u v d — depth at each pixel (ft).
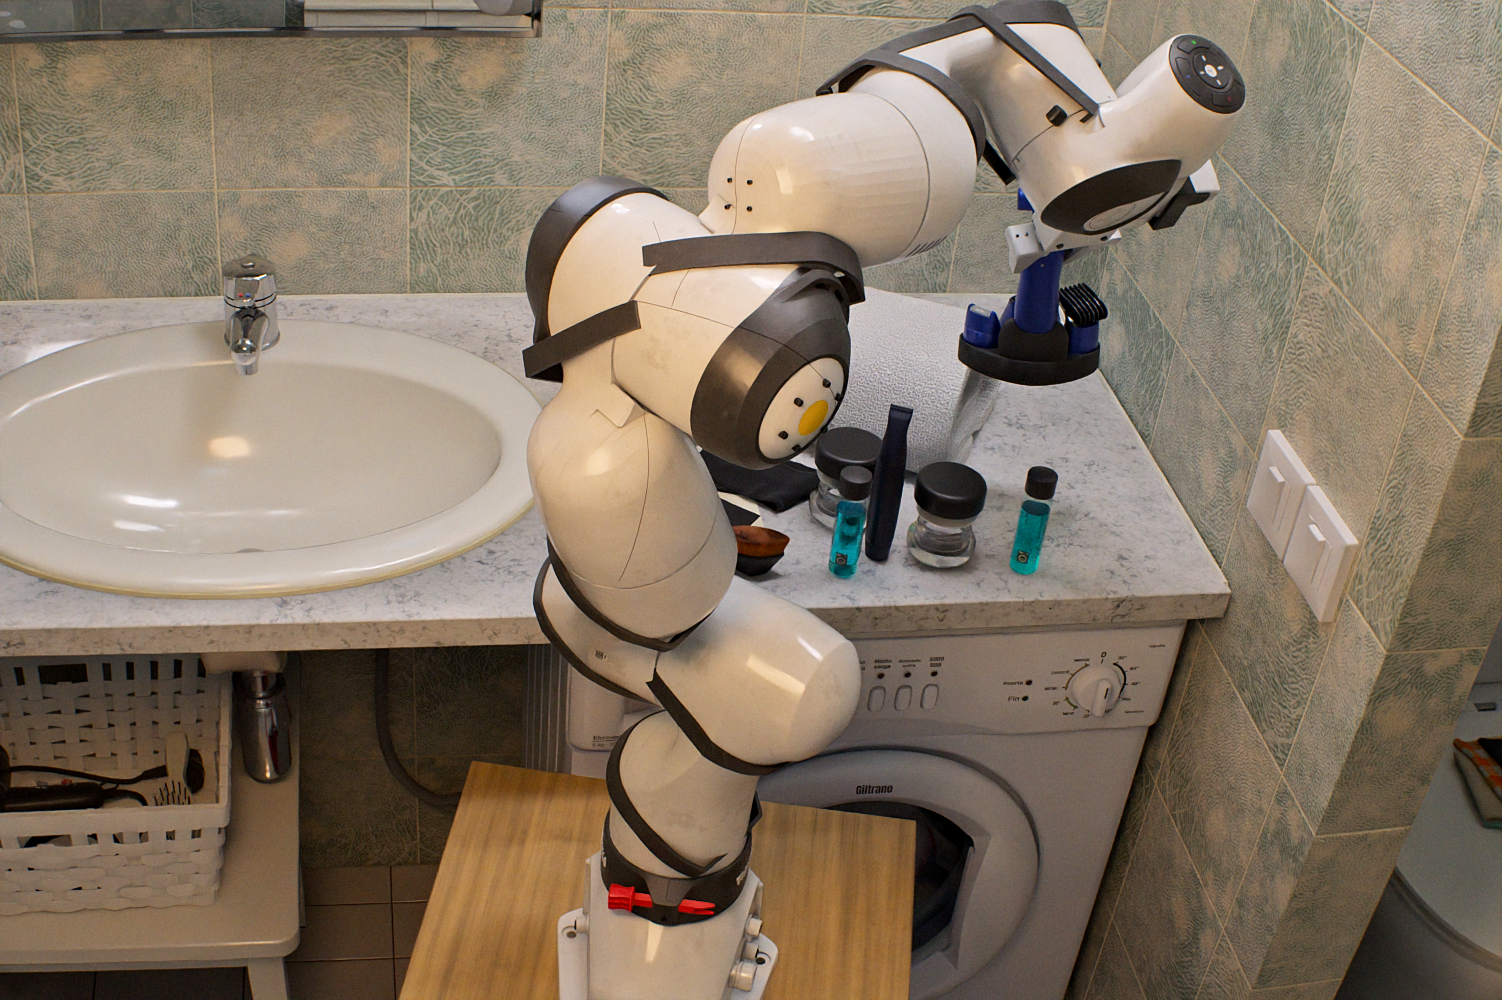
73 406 5.853
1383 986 7.227
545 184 6.410
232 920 5.916
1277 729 5.245
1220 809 5.630
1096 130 4.185
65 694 6.242
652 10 6.098
